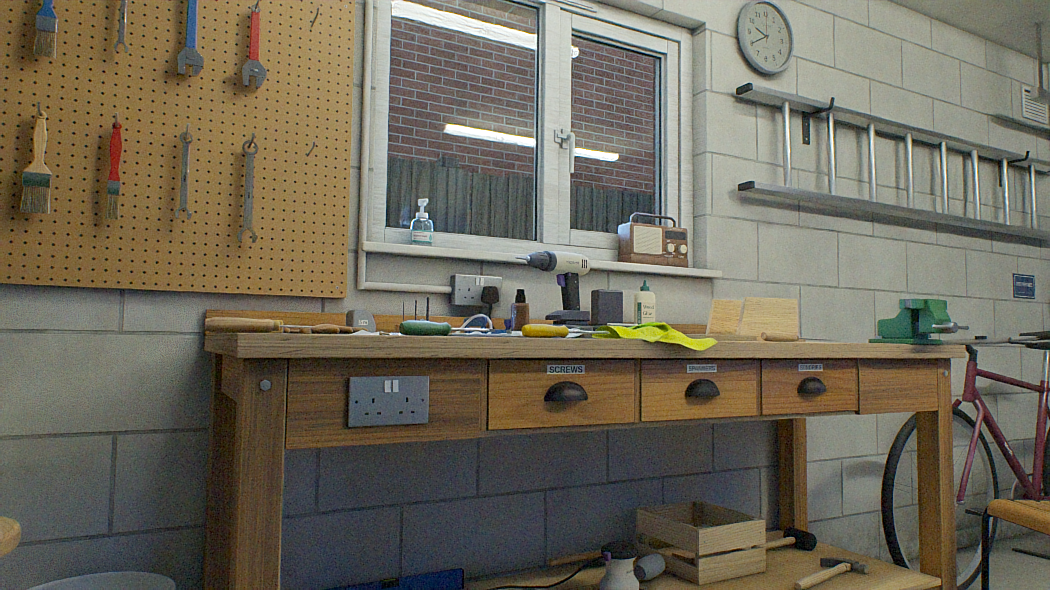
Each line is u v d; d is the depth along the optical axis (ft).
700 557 6.315
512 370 4.450
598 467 7.137
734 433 8.073
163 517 5.227
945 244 10.313
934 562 6.606
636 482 7.359
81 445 5.001
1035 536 10.819
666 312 7.676
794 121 8.850
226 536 5.138
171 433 5.281
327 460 5.829
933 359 6.640
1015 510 6.225
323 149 5.878
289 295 5.689
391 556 6.050
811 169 8.959
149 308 5.254
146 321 5.239
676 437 7.653
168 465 5.260
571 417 4.646
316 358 3.864
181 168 5.346
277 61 5.733
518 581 6.310
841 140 9.279
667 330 5.187
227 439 5.176
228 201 5.496
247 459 3.661
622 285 7.405
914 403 6.461
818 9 9.191
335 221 5.896
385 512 6.044
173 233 5.296
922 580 6.478
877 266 9.510
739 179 8.325
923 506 6.722
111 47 5.161
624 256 7.549
